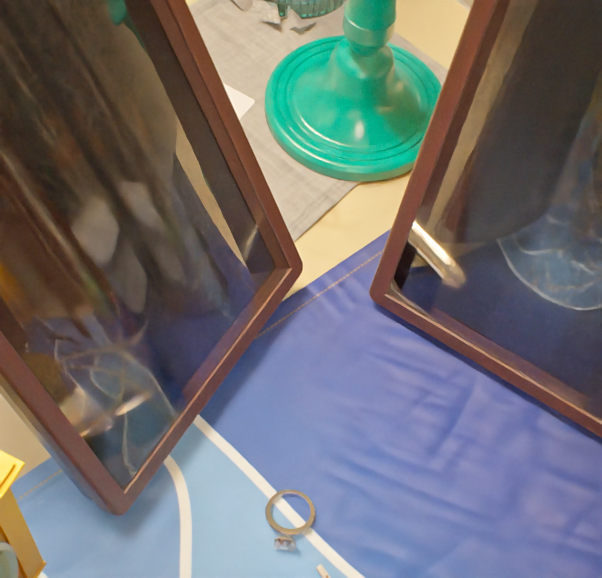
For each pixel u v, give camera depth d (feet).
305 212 1.774
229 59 1.956
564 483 1.540
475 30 1.317
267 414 1.569
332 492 1.509
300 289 1.692
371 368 1.623
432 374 1.624
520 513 1.511
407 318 1.643
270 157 1.833
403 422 1.576
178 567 1.435
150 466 1.433
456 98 1.384
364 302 1.687
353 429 1.565
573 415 1.566
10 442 1.522
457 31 2.044
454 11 2.074
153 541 1.453
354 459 1.539
